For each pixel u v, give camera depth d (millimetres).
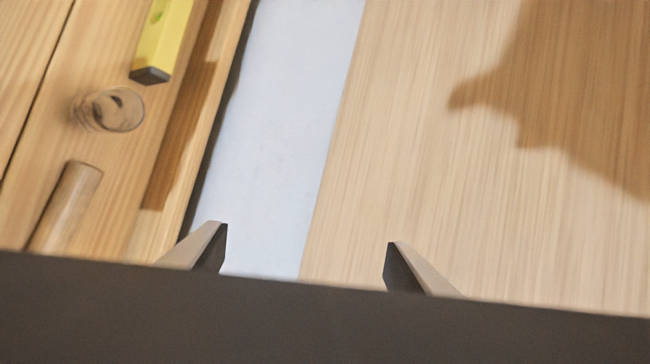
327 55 357
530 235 196
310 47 377
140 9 422
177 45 402
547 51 218
